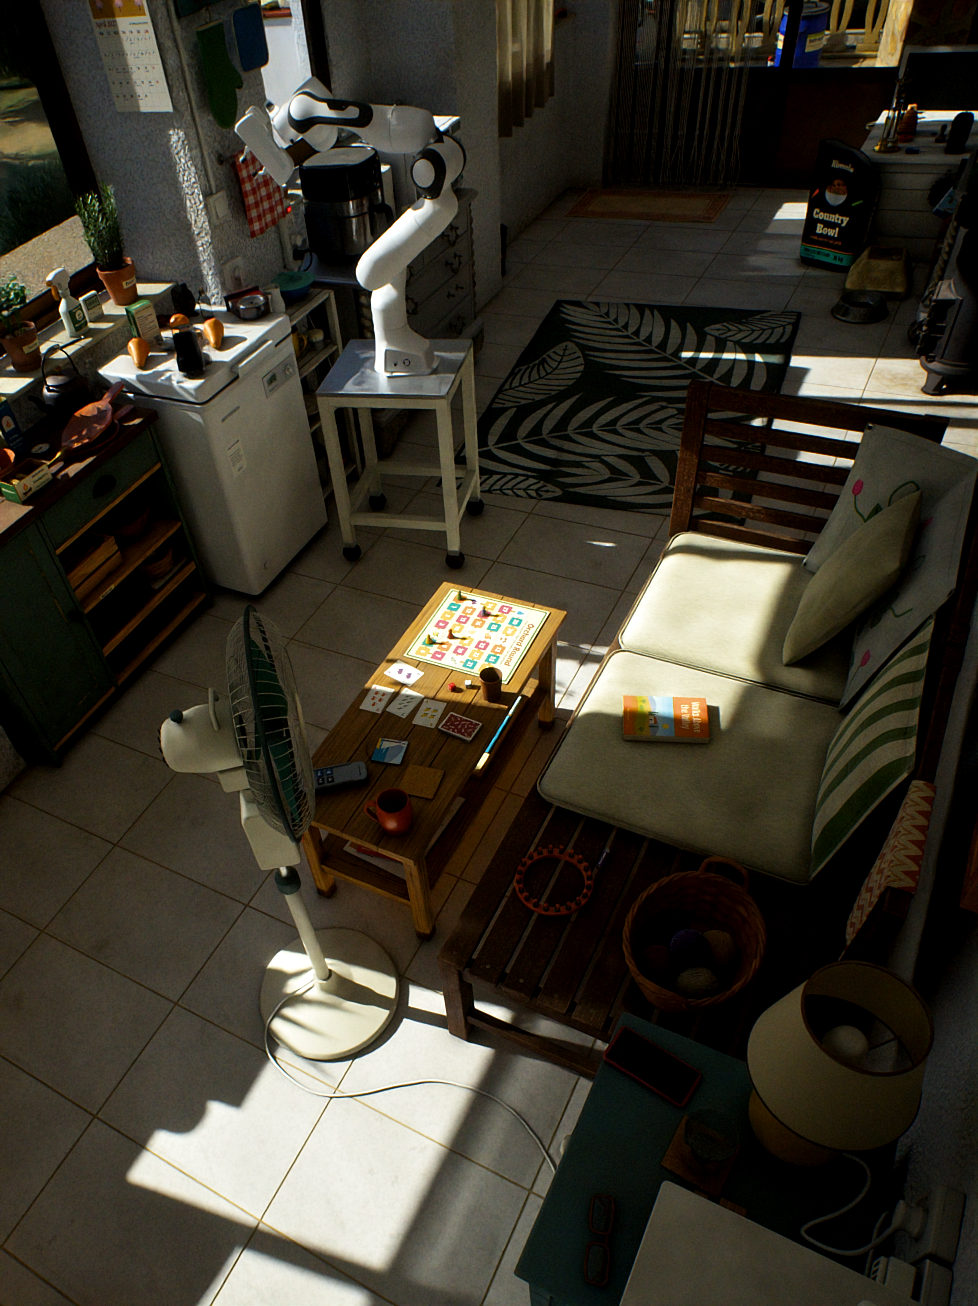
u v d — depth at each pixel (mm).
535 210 5572
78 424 2688
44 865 2678
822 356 4038
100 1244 1954
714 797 1961
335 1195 1961
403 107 2430
